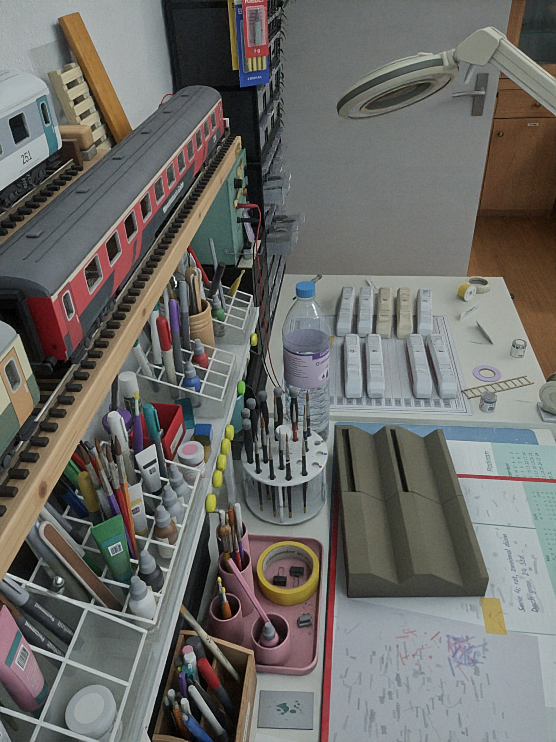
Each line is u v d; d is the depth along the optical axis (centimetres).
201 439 86.5
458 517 94.6
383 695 76.9
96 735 50.2
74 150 62.2
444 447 106.7
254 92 115.9
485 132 241.3
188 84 116.3
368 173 253.8
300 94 237.5
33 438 40.3
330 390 128.4
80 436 43.8
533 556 93.0
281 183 131.9
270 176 136.2
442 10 218.1
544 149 359.7
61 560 56.2
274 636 78.6
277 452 99.7
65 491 65.4
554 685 77.3
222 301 107.9
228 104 117.7
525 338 142.3
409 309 147.3
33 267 40.0
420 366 128.1
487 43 93.7
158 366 89.7
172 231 69.0
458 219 263.0
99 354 48.4
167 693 68.4
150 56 104.6
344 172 254.2
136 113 98.6
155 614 60.5
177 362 90.9
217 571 94.1
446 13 218.5
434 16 219.3
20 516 36.0
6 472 37.7
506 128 354.9
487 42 93.6
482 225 382.2
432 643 82.3
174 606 64.8
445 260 274.7
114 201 51.0
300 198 262.1
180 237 68.1
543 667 79.2
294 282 169.6
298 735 74.6
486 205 382.6
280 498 96.1
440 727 73.7
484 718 74.4
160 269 61.6
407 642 82.5
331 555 94.3
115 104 78.3
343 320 144.7
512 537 96.0
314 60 230.2
